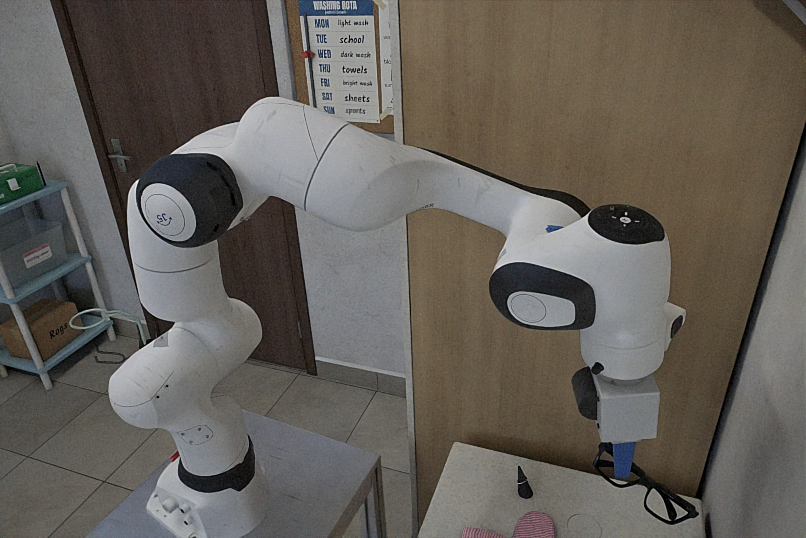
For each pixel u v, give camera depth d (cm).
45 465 230.6
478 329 105.1
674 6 72.2
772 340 78.5
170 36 217.4
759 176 77.7
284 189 62.0
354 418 247.6
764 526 71.3
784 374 71.8
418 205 67.8
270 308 265.4
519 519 97.0
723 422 98.7
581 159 84.8
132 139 247.1
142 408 77.9
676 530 94.4
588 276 56.5
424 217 98.3
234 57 212.2
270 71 208.0
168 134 239.2
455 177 67.3
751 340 88.7
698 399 96.3
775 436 71.9
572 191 87.4
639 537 93.5
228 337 86.9
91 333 290.6
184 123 233.8
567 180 86.9
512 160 88.4
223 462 92.9
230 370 89.9
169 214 60.8
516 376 107.1
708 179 80.1
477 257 98.3
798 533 60.7
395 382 258.3
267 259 252.2
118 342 303.6
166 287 75.2
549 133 84.6
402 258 103.9
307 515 102.5
